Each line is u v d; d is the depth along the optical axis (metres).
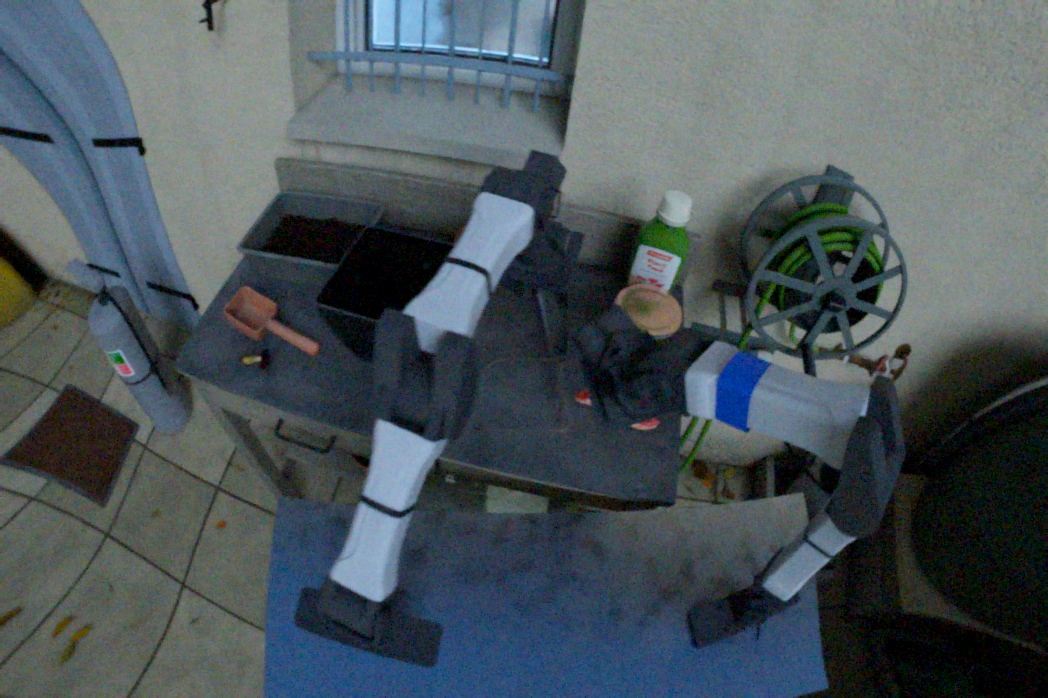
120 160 1.216
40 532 1.210
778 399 0.412
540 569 0.674
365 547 0.493
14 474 1.319
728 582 0.665
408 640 0.578
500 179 0.587
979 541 0.896
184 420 1.594
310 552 0.649
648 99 0.870
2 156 1.299
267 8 0.817
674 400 0.505
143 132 1.114
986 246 0.803
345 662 0.547
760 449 1.622
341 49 1.094
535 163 0.658
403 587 0.637
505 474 0.793
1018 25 0.542
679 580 0.669
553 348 0.938
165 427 1.530
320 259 0.980
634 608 0.640
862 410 0.359
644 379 0.513
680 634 0.611
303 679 0.514
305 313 0.937
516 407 0.853
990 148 0.660
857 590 1.300
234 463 1.554
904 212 0.846
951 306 0.961
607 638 0.609
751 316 0.926
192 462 1.522
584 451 0.810
